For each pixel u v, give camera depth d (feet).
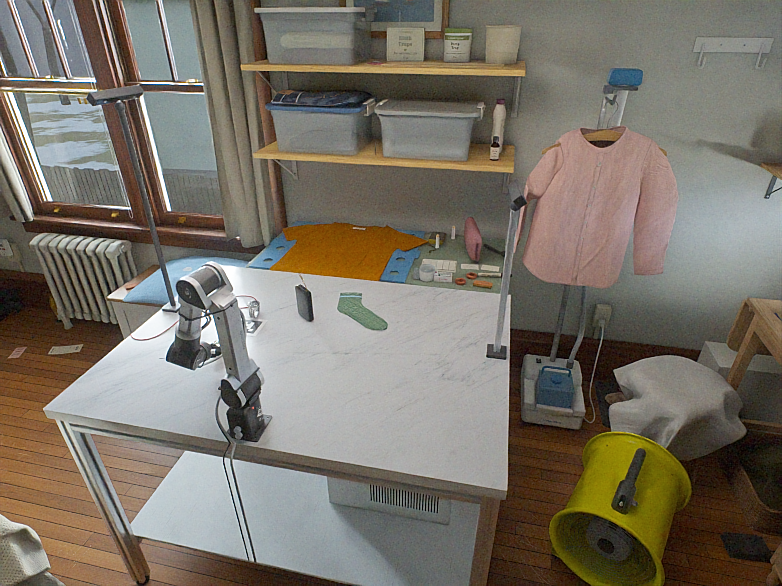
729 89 6.204
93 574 5.756
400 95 7.102
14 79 8.462
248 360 3.783
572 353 7.865
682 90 6.319
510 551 5.987
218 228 9.059
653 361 6.724
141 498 6.654
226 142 7.280
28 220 9.205
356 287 6.106
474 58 6.656
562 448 7.397
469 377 4.598
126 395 4.394
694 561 5.873
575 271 6.636
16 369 9.069
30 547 4.459
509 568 5.805
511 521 6.340
